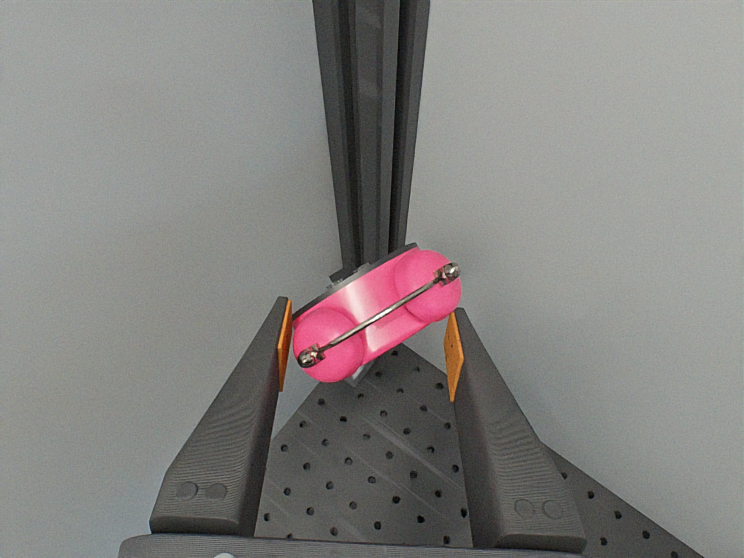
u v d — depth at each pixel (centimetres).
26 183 13.6
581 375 33.2
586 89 17.8
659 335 25.3
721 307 21.3
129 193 16.7
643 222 20.6
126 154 15.7
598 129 18.7
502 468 13.4
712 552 41.3
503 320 34.3
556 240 24.9
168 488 12.4
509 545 12.4
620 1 15.0
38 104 12.7
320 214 29.2
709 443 29.6
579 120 19.0
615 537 44.1
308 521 45.0
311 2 18.6
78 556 28.5
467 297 35.1
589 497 46.3
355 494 45.8
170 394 26.7
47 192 14.3
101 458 24.7
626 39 15.7
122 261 18.3
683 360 25.5
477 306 35.2
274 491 46.0
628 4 14.9
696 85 15.4
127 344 21.3
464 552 11.0
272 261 27.6
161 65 15.0
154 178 17.3
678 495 37.4
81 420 21.6
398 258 18.7
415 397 49.1
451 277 17.1
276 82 19.6
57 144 13.7
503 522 12.4
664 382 28.0
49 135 13.4
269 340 16.9
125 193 16.6
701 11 13.9
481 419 14.8
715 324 22.3
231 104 18.3
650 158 18.3
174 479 12.6
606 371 30.9
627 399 31.8
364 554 10.8
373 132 22.1
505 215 25.9
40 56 12.0
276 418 44.9
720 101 15.3
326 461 47.0
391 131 22.7
